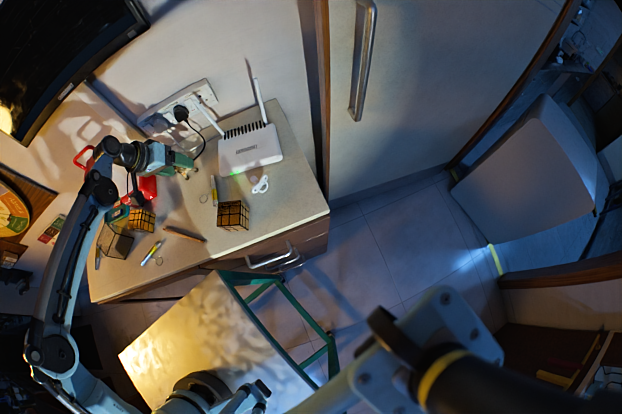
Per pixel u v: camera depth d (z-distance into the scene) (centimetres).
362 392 6.4
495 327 95.3
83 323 131.0
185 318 44.8
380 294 116.8
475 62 40.0
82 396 12.1
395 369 6.5
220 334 42.9
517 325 82.1
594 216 89.3
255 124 58.5
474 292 106.5
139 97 40.9
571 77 65.8
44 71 16.2
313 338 113.8
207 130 60.5
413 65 40.9
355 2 24.9
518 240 109.5
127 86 36.4
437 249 119.3
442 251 118.4
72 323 131.9
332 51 34.7
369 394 6.3
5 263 43.8
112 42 22.2
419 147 85.6
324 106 50.6
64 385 10.5
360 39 32.8
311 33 43.7
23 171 31.1
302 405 7.8
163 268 48.8
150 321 126.9
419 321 7.0
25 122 19.9
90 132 40.1
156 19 26.4
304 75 56.6
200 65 41.7
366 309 115.2
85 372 14.9
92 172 21.8
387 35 32.3
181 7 26.7
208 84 45.5
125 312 130.8
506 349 71.4
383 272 120.4
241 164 51.3
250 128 54.4
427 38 33.1
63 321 13.6
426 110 60.1
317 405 7.3
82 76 23.6
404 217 128.6
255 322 44.1
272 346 41.1
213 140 58.8
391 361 6.6
